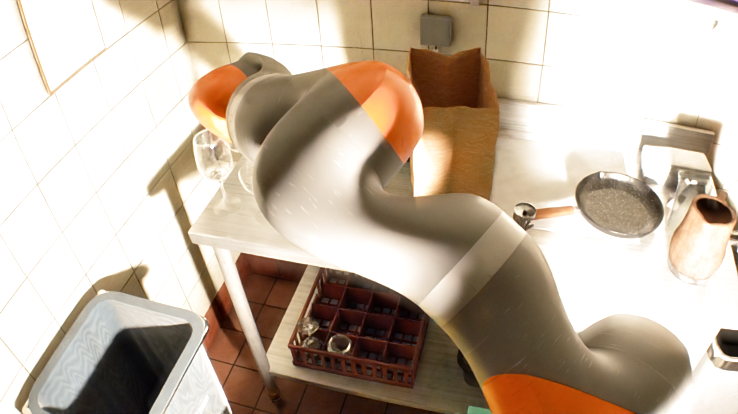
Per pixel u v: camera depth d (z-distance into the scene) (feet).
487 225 1.744
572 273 3.675
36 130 3.628
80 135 4.121
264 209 1.879
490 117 3.161
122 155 4.705
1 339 3.483
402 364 5.693
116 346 4.539
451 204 1.799
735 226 4.970
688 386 1.612
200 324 4.068
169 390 3.641
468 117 3.225
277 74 2.468
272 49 5.188
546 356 1.591
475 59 3.787
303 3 4.764
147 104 4.939
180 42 5.268
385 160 1.878
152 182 5.222
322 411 6.120
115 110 4.503
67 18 3.627
